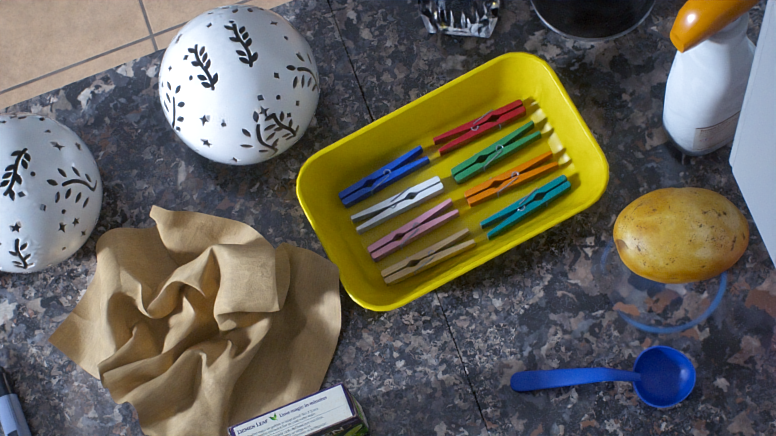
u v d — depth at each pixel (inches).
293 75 45.10
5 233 44.66
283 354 45.99
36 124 45.52
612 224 46.05
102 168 48.70
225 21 45.11
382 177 46.82
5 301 47.85
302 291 46.12
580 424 44.48
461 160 47.07
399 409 45.29
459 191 46.79
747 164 23.16
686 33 38.58
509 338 45.46
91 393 46.64
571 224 46.21
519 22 48.28
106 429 46.26
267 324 45.46
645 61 47.38
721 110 42.96
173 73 45.20
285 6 49.49
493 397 45.03
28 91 89.48
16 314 47.68
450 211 46.65
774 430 43.73
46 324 47.46
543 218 45.99
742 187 24.06
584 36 47.48
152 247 47.45
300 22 49.26
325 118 48.21
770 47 19.55
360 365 45.81
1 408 46.18
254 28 44.99
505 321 45.63
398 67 48.38
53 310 47.56
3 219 44.48
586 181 45.82
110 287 45.69
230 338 45.91
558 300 45.60
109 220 48.17
